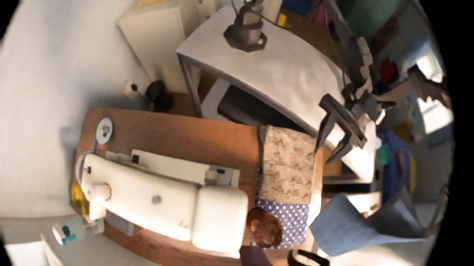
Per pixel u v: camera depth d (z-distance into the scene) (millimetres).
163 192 193
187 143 430
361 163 399
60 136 334
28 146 139
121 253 355
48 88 220
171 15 533
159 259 337
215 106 1126
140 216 182
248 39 482
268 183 387
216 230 177
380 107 102
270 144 413
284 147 413
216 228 178
